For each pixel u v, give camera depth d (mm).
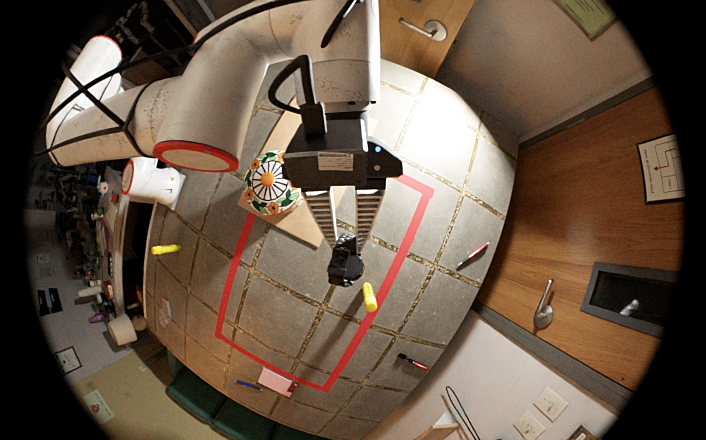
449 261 519
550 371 215
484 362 500
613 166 182
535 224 565
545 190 544
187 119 80
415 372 504
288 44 110
